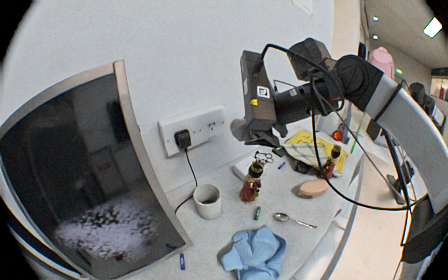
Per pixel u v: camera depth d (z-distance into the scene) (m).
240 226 0.348
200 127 0.365
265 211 0.388
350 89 0.130
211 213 0.340
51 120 0.089
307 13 0.455
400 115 0.083
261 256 0.242
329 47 0.737
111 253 0.158
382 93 0.096
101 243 0.145
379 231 0.240
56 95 0.087
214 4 0.254
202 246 0.294
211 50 0.318
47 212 0.075
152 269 0.218
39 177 0.073
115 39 0.177
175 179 0.434
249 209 0.394
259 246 0.265
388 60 1.234
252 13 0.322
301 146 0.644
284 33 0.434
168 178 0.414
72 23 0.094
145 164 0.195
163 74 0.277
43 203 0.072
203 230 0.332
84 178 0.133
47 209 0.076
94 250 0.132
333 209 0.369
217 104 0.404
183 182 0.462
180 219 0.353
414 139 0.068
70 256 0.086
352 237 0.264
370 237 0.238
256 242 0.284
